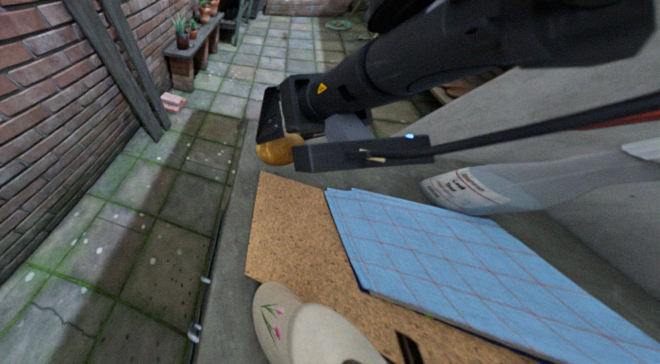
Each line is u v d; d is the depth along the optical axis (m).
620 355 0.244
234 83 2.175
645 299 0.291
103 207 1.171
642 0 0.110
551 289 0.271
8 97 0.751
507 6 0.110
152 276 0.945
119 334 0.834
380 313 0.249
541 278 0.277
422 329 0.246
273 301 0.205
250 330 0.233
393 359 0.230
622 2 0.109
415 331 0.244
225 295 0.250
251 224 0.308
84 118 1.060
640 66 0.345
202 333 0.233
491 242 0.297
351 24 3.245
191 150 1.485
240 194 0.342
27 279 0.962
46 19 0.805
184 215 1.138
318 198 0.337
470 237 0.299
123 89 1.123
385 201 0.326
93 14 0.924
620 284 0.297
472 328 0.241
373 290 0.254
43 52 0.811
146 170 1.354
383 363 0.140
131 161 1.406
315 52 2.694
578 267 0.304
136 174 1.331
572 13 0.106
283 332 0.174
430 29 0.122
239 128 1.667
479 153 0.420
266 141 0.270
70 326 0.857
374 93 0.154
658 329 0.277
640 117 0.252
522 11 0.106
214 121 1.725
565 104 0.371
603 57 0.105
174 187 1.264
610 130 0.338
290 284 0.257
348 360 0.129
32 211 0.953
